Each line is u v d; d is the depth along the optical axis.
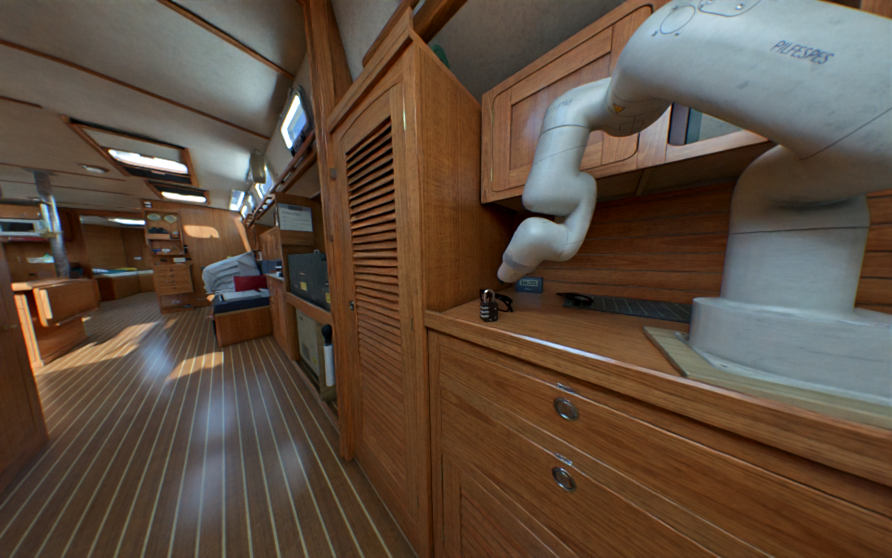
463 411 0.453
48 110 1.350
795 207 0.233
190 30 0.866
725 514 0.218
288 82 1.091
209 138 1.622
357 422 0.842
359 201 0.666
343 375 0.841
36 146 1.765
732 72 0.184
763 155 0.245
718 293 0.562
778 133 0.182
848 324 0.203
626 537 0.277
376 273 0.634
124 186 2.737
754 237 0.249
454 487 0.497
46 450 1.001
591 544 0.306
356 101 0.593
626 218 0.665
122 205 3.675
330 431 1.029
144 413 1.209
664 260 0.619
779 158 0.218
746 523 0.210
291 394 1.311
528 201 0.376
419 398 0.535
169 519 0.719
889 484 0.156
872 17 0.151
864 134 0.157
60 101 1.276
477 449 0.436
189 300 3.666
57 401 1.347
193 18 0.816
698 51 0.193
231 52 0.948
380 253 0.615
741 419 0.198
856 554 0.173
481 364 0.407
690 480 0.232
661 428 0.244
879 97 0.149
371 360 0.726
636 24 0.408
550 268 0.830
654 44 0.210
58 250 2.327
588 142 0.476
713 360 0.264
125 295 5.021
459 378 0.452
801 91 0.167
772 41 0.170
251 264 3.125
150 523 0.711
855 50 0.152
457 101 0.553
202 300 3.776
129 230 5.884
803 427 0.177
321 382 1.187
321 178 0.770
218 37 0.888
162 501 0.772
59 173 2.308
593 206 0.355
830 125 0.164
